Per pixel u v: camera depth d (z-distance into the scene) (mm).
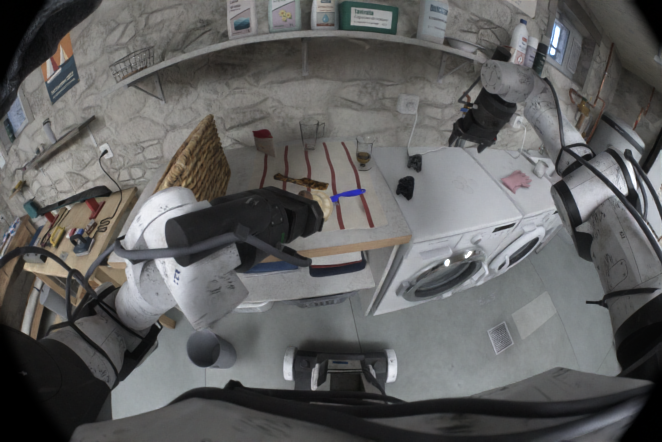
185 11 417
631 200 84
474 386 858
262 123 856
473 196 790
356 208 649
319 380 501
